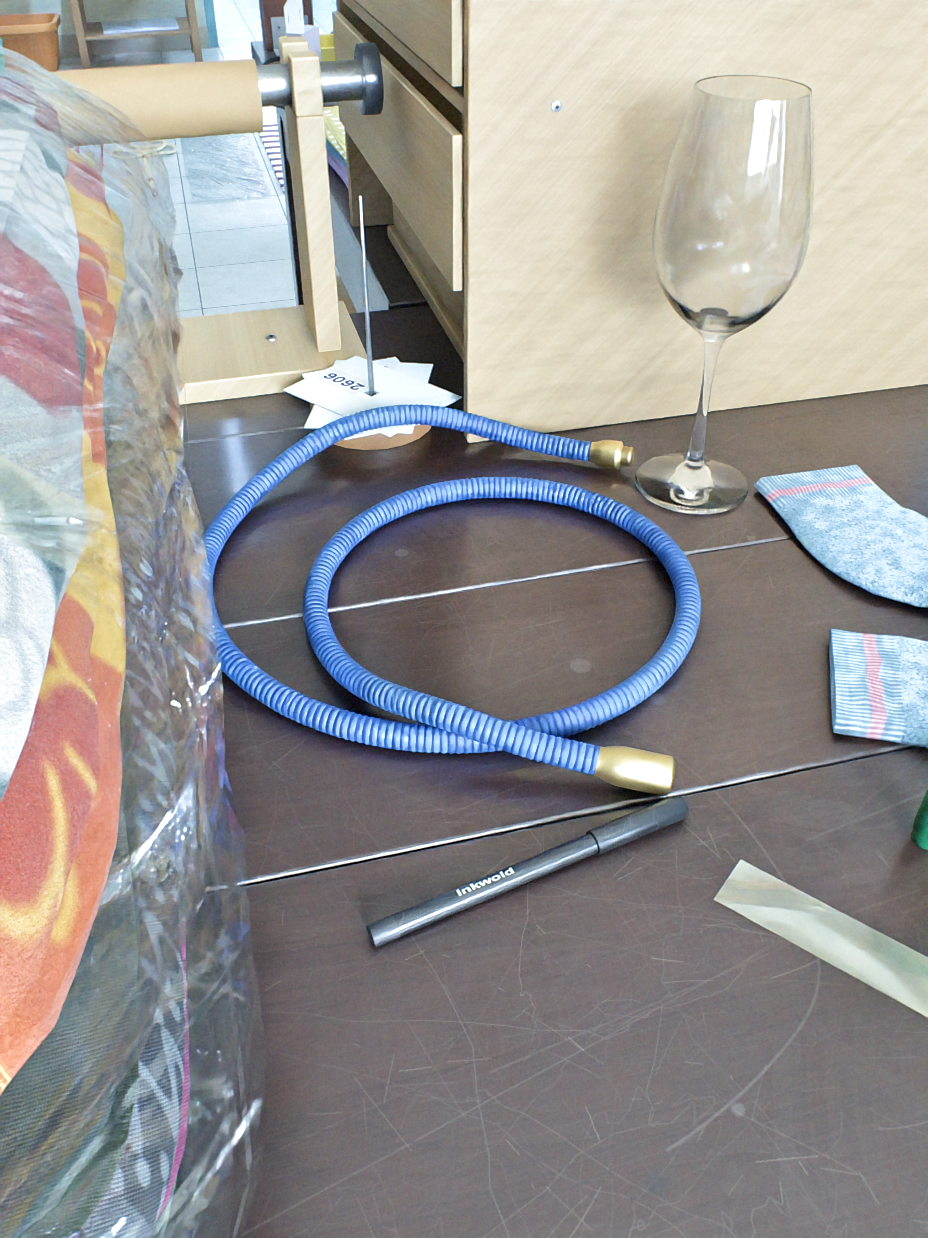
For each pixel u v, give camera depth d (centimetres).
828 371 72.6
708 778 46.0
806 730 48.2
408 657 52.4
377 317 85.2
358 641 53.3
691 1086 35.1
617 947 39.4
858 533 59.1
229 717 49.1
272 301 272.0
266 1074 35.5
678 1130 34.0
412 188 70.0
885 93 61.2
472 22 53.4
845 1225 31.6
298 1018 37.1
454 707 45.8
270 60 161.9
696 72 57.7
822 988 37.9
